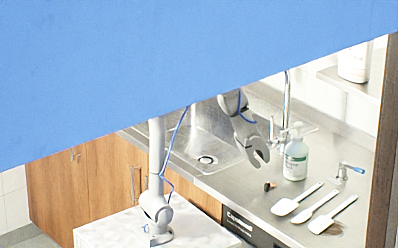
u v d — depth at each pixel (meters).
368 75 2.777
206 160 3.601
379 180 1.636
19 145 0.718
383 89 1.574
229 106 2.856
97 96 0.748
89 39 0.722
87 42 0.722
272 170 3.186
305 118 3.515
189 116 3.841
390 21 0.952
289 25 0.859
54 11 0.692
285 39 0.863
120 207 3.633
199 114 3.815
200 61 0.805
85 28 0.716
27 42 0.688
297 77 3.510
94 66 0.735
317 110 3.456
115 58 0.745
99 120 0.759
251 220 2.966
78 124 0.747
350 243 2.822
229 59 0.826
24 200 4.283
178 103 0.807
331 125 3.422
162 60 0.777
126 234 2.970
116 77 0.753
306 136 3.395
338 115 3.400
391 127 1.577
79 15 0.708
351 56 2.757
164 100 0.796
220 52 0.816
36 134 0.724
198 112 3.816
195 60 0.801
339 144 3.346
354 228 2.891
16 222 4.302
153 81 0.780
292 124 3.468
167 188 3.328
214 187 3.089
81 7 0.706
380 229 1.671
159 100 0.792
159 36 0.766
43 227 4.241
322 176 3.155
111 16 0.727
